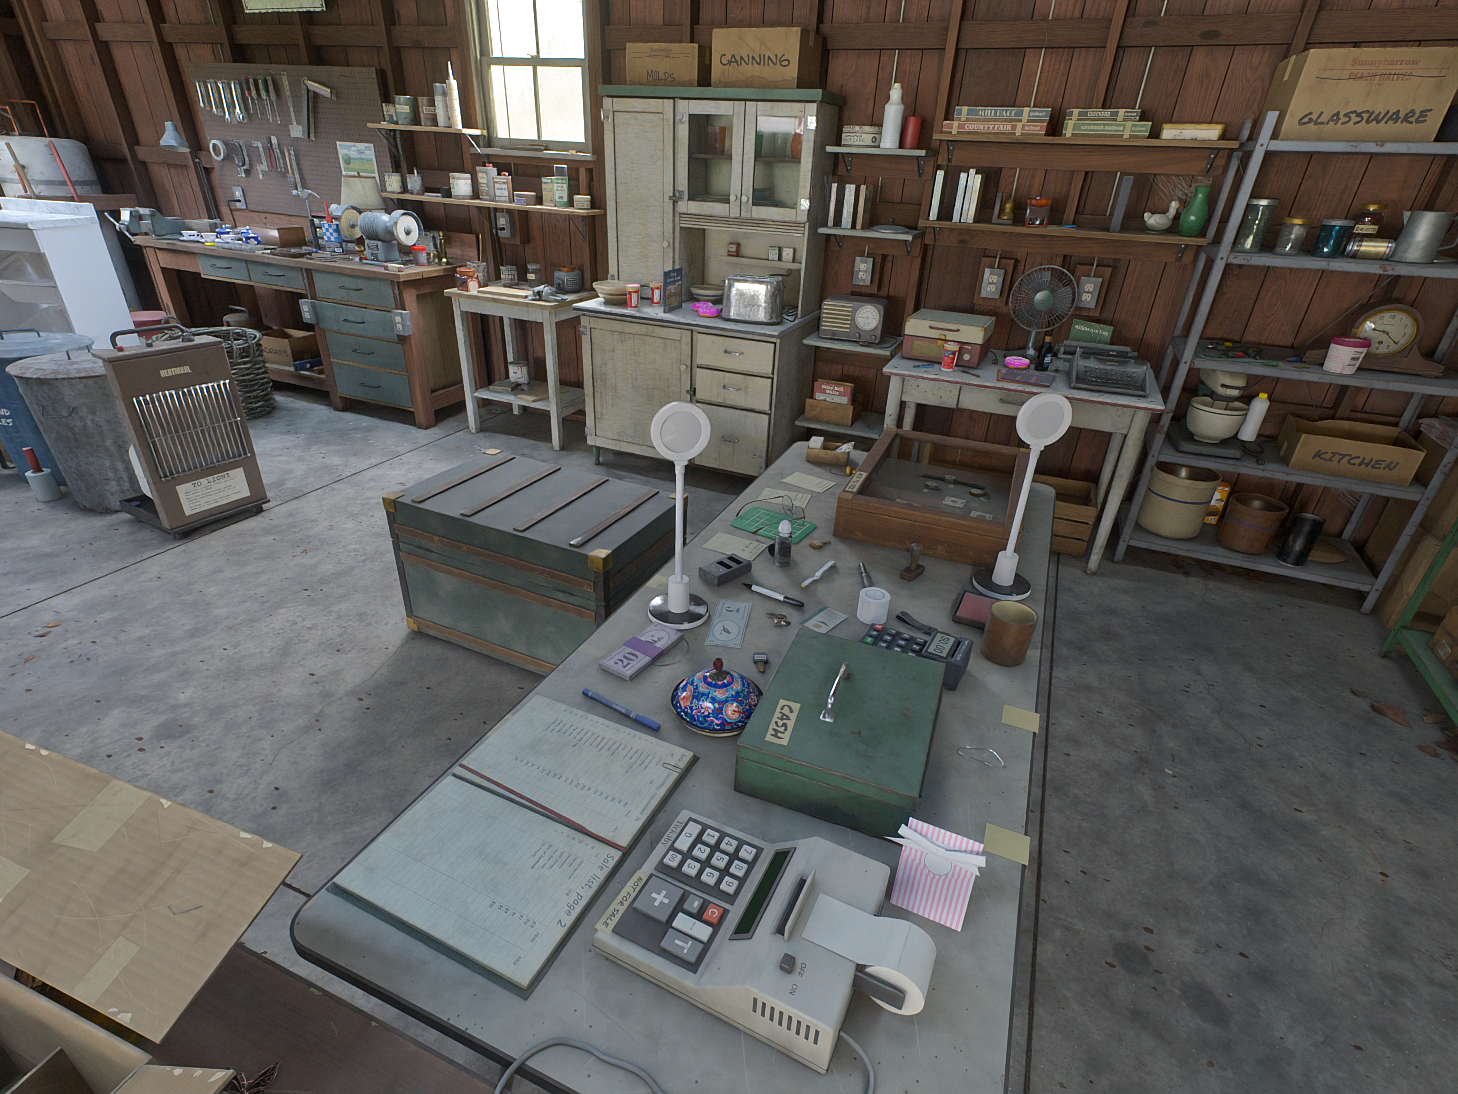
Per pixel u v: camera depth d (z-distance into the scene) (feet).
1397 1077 4.764
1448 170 8.864
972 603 4.813
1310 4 8.669
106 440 10.312
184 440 9.823
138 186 17.292
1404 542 9.242
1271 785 6.943
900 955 2.383
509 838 3.039
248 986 2.523
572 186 13.264
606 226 13.174
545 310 12.519
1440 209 8.968
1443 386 8.485
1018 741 3.743
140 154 17.041
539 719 3.658
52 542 9.914
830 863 2.741
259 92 14.730
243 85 14.808
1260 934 5.583
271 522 10.686
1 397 10.673
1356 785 7.000
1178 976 5.259
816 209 11.030
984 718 3.887
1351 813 6.690
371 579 9.436
